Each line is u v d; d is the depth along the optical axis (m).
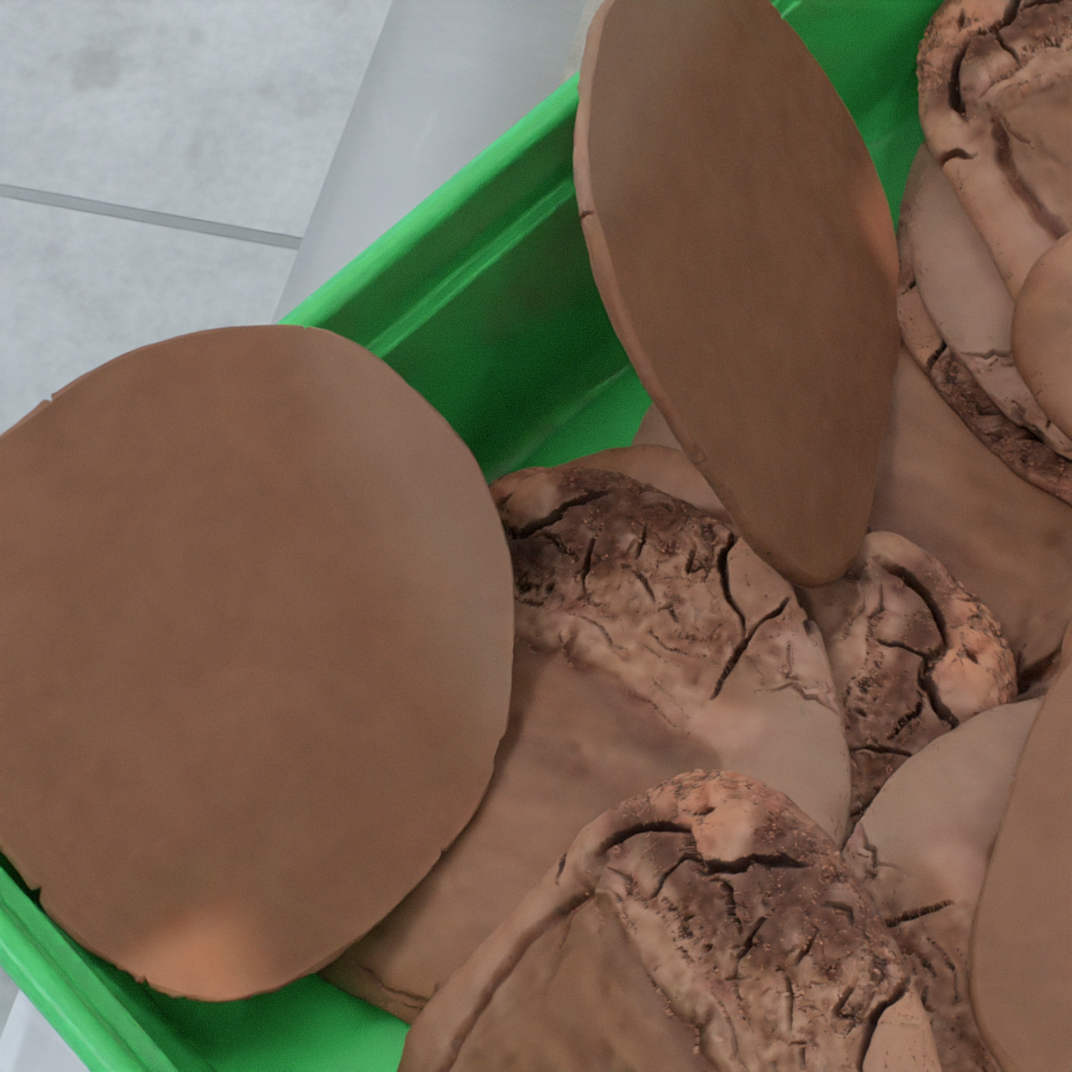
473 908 0.451
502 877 0.452
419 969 0.453
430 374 0.478
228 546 0.443
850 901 0.398
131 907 0.437
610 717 0.455
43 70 0.562
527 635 0.467
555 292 0.489
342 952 0.448
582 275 0.491
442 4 0.552
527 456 0.504
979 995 0.398
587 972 0.422
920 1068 0.387
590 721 0.456
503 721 0.457
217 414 0.443
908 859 0.421
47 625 0.434
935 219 0.493
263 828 0.444
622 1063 0.415
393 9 0.555
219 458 0.443
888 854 0.422
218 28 0.560
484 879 0.453
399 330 0.468
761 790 0.412
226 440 0.443
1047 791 0.408
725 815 0.411
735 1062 0.403
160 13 0.564
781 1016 0.398
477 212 0.465
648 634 0.459
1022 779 0.410
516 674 0.464
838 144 0.488
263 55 0.556
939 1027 0.404
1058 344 0.456
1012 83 0.492
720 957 0.408
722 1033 0.405
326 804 0.447
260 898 0.443
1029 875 0.404
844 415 0.469
